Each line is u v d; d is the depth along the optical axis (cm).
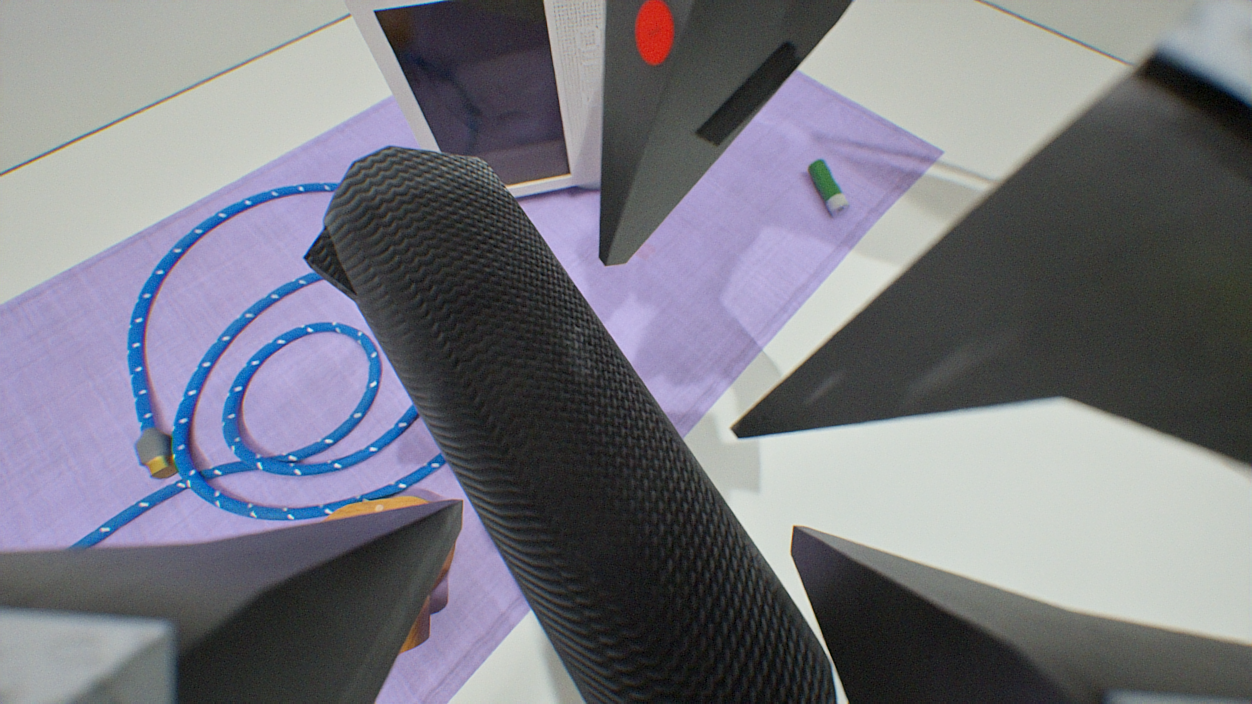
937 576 6.3
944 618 5.0
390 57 24.5
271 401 29.1
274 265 33.7
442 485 27.1
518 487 7.3
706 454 28.4
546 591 7.3
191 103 41.3
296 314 31.9
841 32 48.6
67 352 30.2
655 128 6.8
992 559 26.1
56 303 31.8
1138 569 26.1
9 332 30.8
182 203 36.2
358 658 5.8
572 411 7.8
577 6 24.5
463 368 7.8
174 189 36.8
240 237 34.7
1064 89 45.3
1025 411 30.2
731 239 35.6
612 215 8.3
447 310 8.0
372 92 42.6
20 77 34.8
